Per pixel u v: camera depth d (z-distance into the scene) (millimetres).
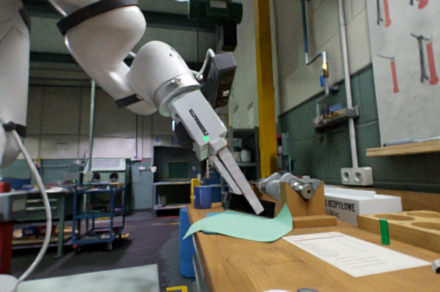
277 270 357
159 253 3067
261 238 525
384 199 641
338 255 411
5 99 349
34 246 3505
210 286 349
